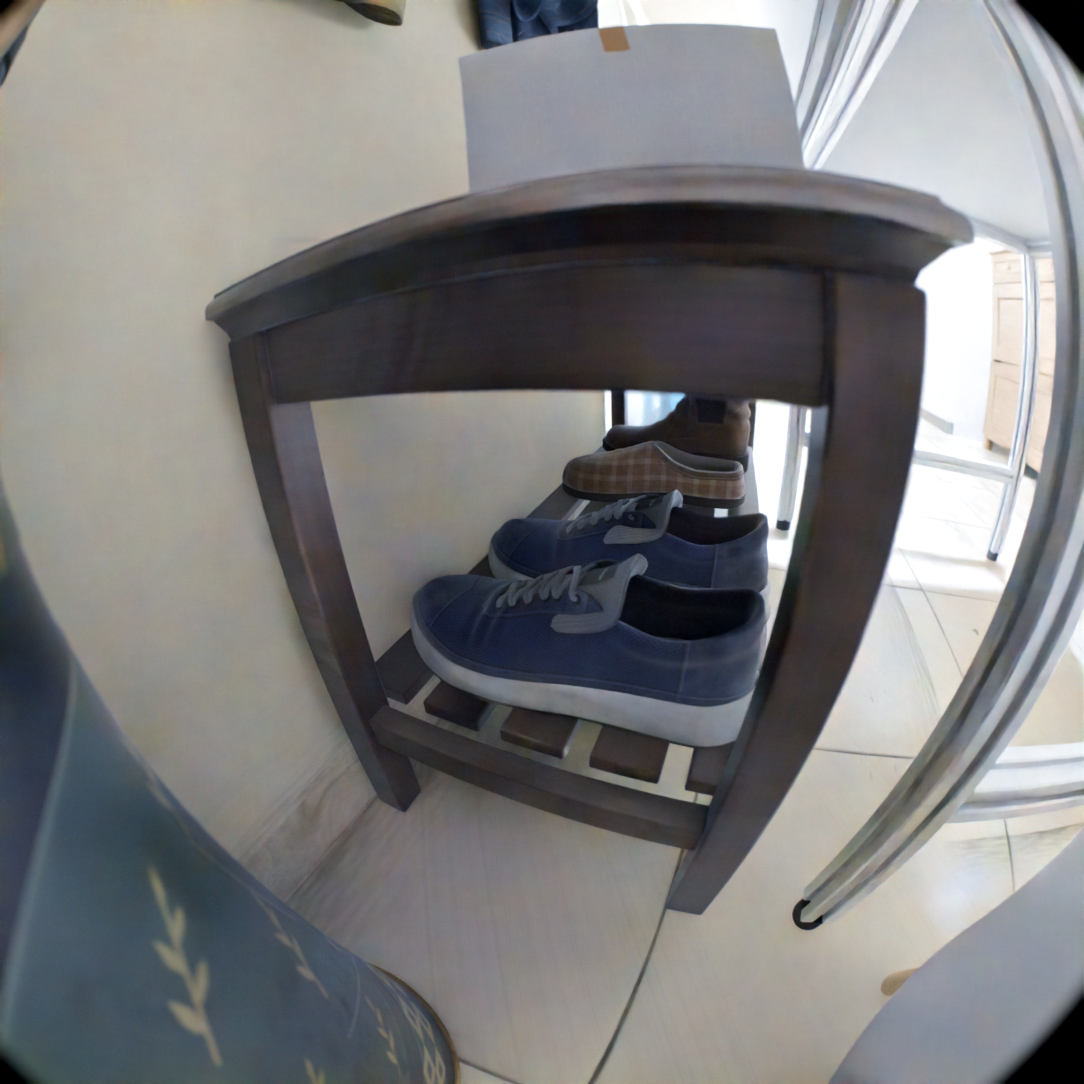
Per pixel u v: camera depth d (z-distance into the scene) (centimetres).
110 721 8.0
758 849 31.2
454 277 15.2
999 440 127.7
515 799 29.2
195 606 24.2
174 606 22.8
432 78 32.0
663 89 12.1
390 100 28.7
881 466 11.1
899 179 39.8
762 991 18.9
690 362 13.3
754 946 22.8
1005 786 11.3
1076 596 7.5
